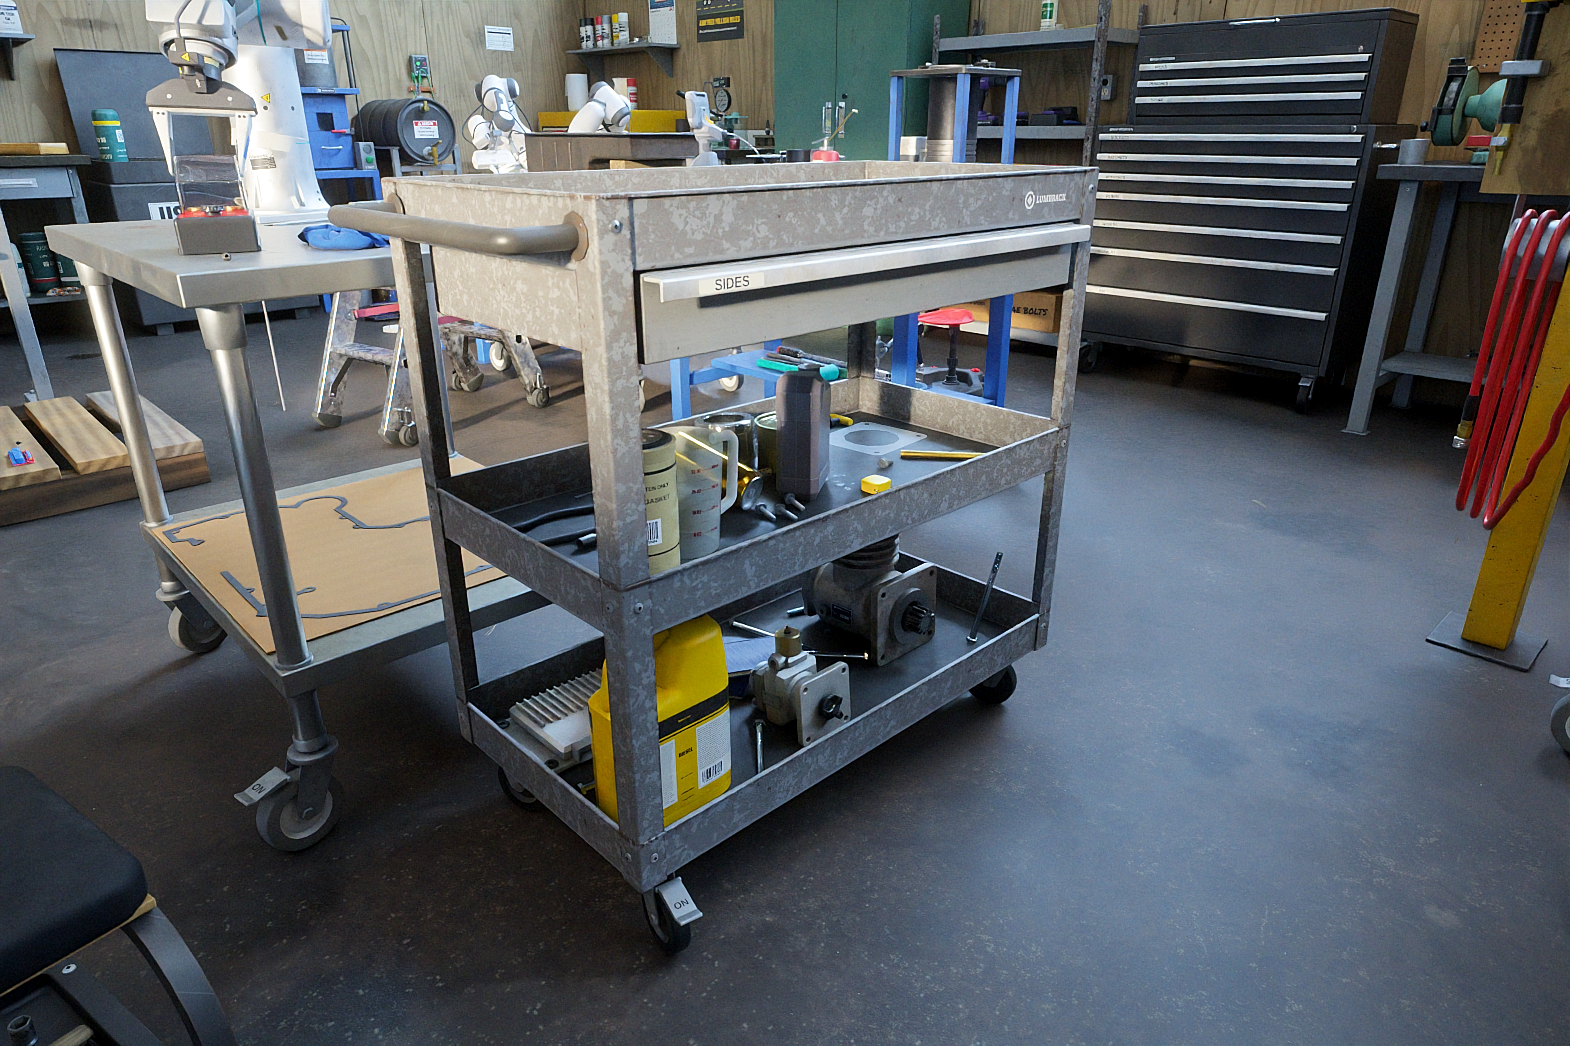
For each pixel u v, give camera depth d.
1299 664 1.991
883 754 1.709
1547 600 2.257
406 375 3.337
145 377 4.309
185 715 1.827
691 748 1.311
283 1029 1.190
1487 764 1.678
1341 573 2.395
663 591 1.112
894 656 1.744
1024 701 1.865
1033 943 1.313
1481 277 3.600
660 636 1.275
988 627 1.858
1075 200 1.484
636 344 0.992
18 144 4.701
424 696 1.886
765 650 1.720
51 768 1.676
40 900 0.830
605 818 1.240
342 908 1.374
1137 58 3.941
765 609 1.930
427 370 1.343
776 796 1.363
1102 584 2.341
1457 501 2.006
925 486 1.412
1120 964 1.279
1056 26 4.370
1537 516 1.921
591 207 0.919
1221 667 1.981
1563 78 1.712
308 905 1.380
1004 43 4.343
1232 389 4.070
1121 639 2.090
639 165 3.502
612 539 1.048
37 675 1.962
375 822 1.544
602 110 4.466
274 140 1.752
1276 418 3.665
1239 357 3.824
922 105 4.746
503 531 1.245
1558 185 1.754
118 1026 1.070
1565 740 1.695
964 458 1.691
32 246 5.004
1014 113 2.697
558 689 1.570
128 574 2.405
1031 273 1.456
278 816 1.434
